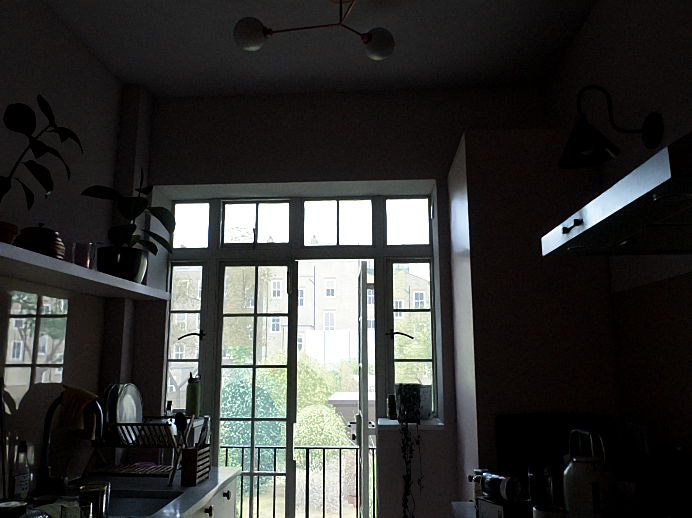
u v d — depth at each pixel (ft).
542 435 6.630
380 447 8.661
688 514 4.917
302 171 9.561
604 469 5.500
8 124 5.917
